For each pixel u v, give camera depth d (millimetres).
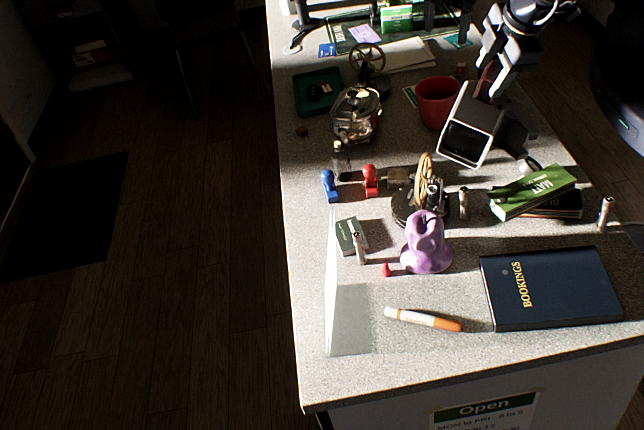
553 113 2754
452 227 1080
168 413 1883
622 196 2274
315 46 1726
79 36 3755
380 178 1220
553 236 1022
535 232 1036
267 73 3516
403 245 1026
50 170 3104
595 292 892
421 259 989
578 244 999
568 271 931
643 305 885
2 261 2602
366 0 1921
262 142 2969
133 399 1944
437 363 873
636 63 1238
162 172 2917
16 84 3181
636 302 891
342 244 1075
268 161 2837
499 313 894
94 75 3760
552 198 1048
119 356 2091
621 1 1247
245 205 2616
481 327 907
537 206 1044
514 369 865
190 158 2969
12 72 3161
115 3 3360
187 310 2205
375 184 1181
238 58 3735
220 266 2353
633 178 2338
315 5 1958
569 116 2716
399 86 1481
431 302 960
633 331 855
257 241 2427
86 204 2813
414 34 1682
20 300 2392
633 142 1173
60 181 3004
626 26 1228
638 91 1200
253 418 1822
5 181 2891
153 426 1855
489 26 835
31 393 2026
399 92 1459
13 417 1961
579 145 2548
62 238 2647
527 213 1058
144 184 2866
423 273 1002
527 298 906
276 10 1981
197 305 2216
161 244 2511
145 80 3725
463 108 927
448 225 1085
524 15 775
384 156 1274
